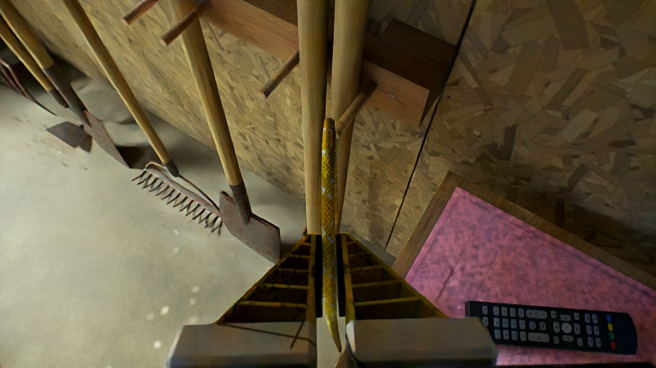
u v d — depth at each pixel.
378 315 0.113
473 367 0.082
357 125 0.858
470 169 0.759
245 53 0.872
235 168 1.022
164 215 1.579
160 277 1.493
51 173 1.660
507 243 0.623
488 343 0.092
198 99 1.271
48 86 1.506
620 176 0.570
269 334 0.096
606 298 0.590
